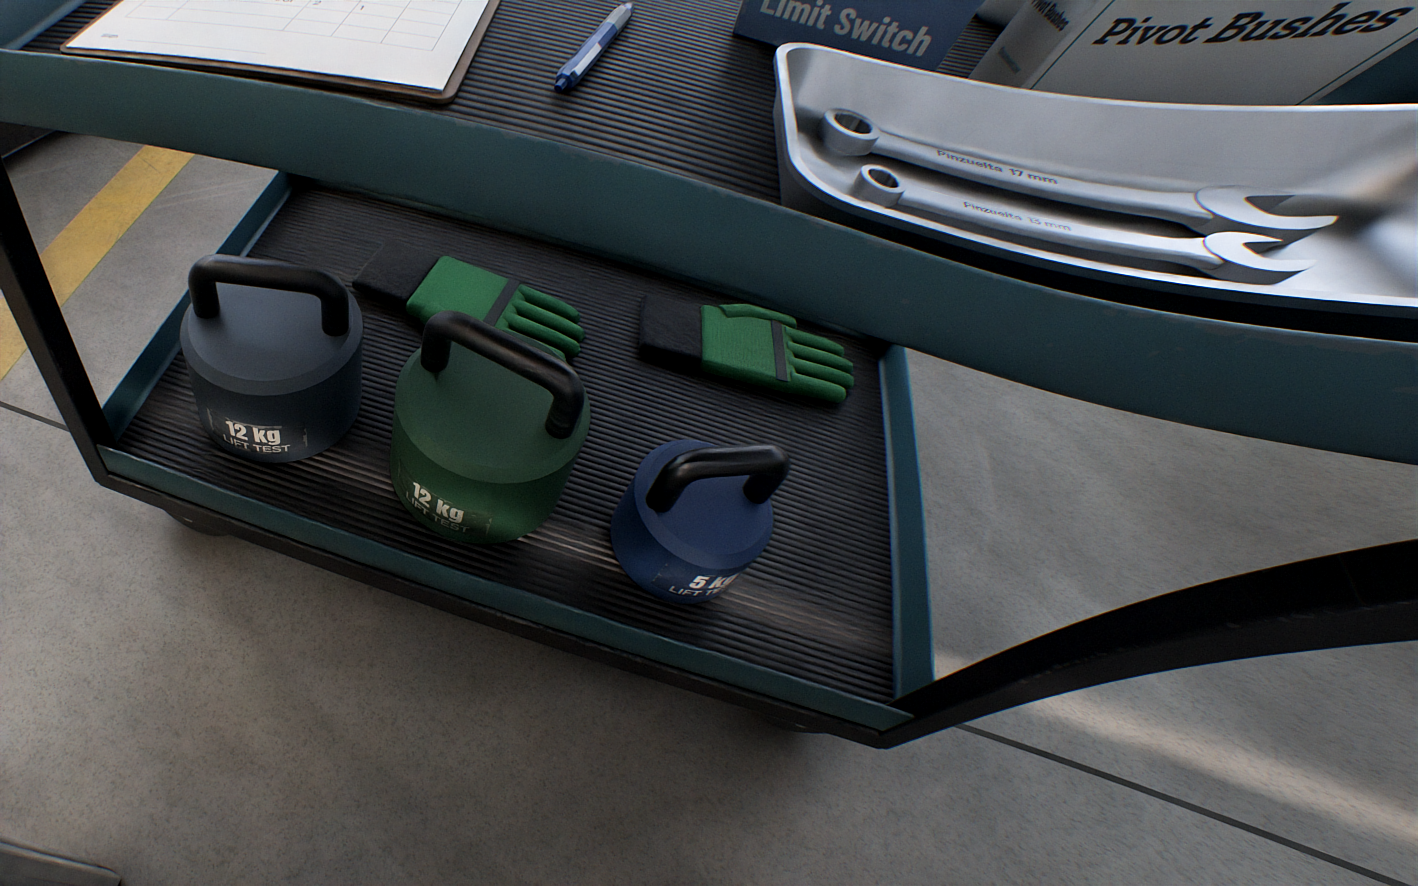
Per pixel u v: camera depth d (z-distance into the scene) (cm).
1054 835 59.1
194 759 66.0
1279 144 29.3
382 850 61.2
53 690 69.6
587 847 60.7
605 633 53.7
